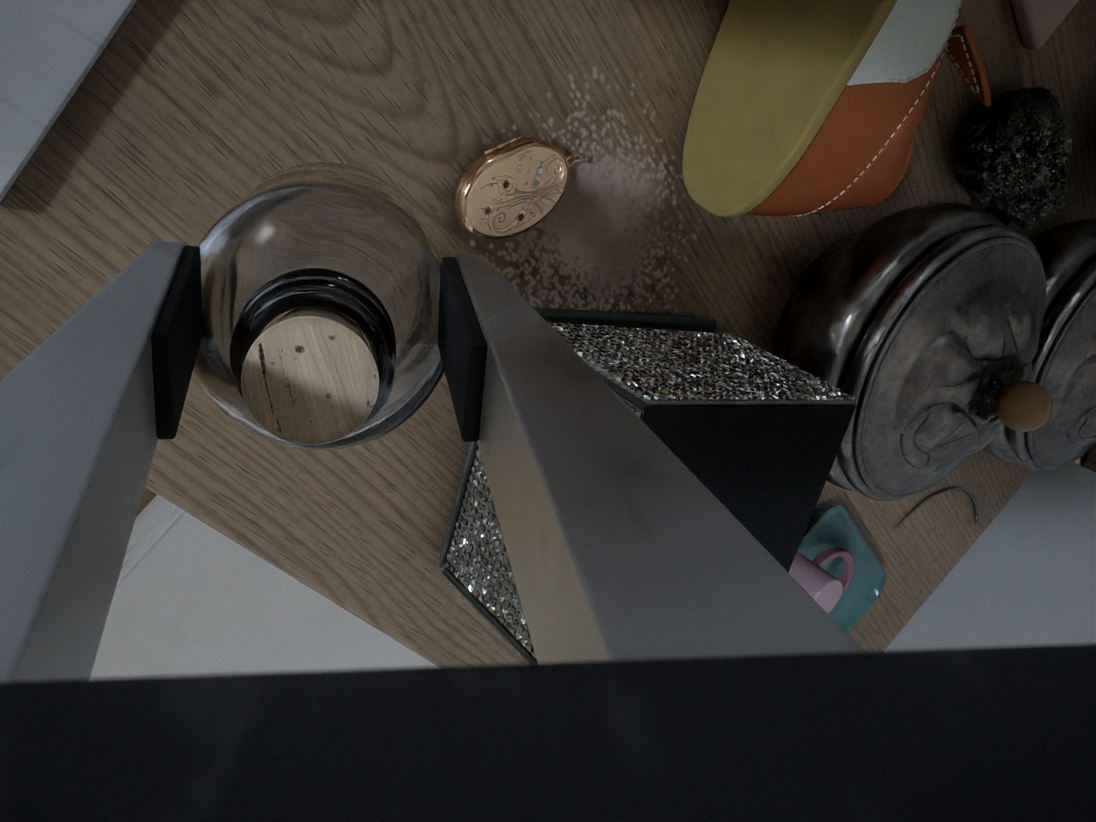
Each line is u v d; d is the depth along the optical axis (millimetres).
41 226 250
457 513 364
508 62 304
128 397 99
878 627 614
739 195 336
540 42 308
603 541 82
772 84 325
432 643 395
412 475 352
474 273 140
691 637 72
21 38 221
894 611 617
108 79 244
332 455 329
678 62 341
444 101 298
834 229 426
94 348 106
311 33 267
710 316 405
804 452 346
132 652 1084
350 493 340
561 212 340
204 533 1128
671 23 332
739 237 395
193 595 1084
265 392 118
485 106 306
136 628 1101
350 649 941
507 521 106
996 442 497
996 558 703
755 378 341
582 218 345
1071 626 658
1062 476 710
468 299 132
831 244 429
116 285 122
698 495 90
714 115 344
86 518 81
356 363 119
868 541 560
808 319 398
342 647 947
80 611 80
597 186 343
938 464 415
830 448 355
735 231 392
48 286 257
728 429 316
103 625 89
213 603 1063
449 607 392
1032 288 413
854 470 406
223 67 258
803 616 75
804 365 397
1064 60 469
